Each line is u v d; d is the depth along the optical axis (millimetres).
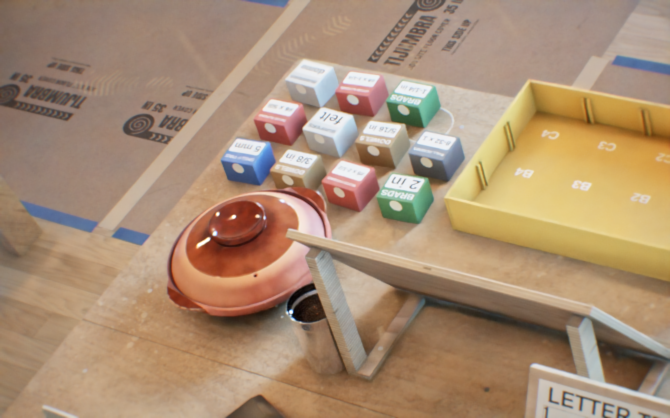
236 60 4622
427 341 2549
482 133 2846
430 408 2457
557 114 2823
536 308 2263
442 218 2726
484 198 2728
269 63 4577
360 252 2310
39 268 4219
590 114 2772
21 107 4711
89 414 2609
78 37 4882
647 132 2741
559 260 2600
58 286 4156
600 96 2740
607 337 2355
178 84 4609
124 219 4271
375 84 2928
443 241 2689
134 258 2835
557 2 4467
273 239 2637
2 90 4790
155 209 4269
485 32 4450
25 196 4431
